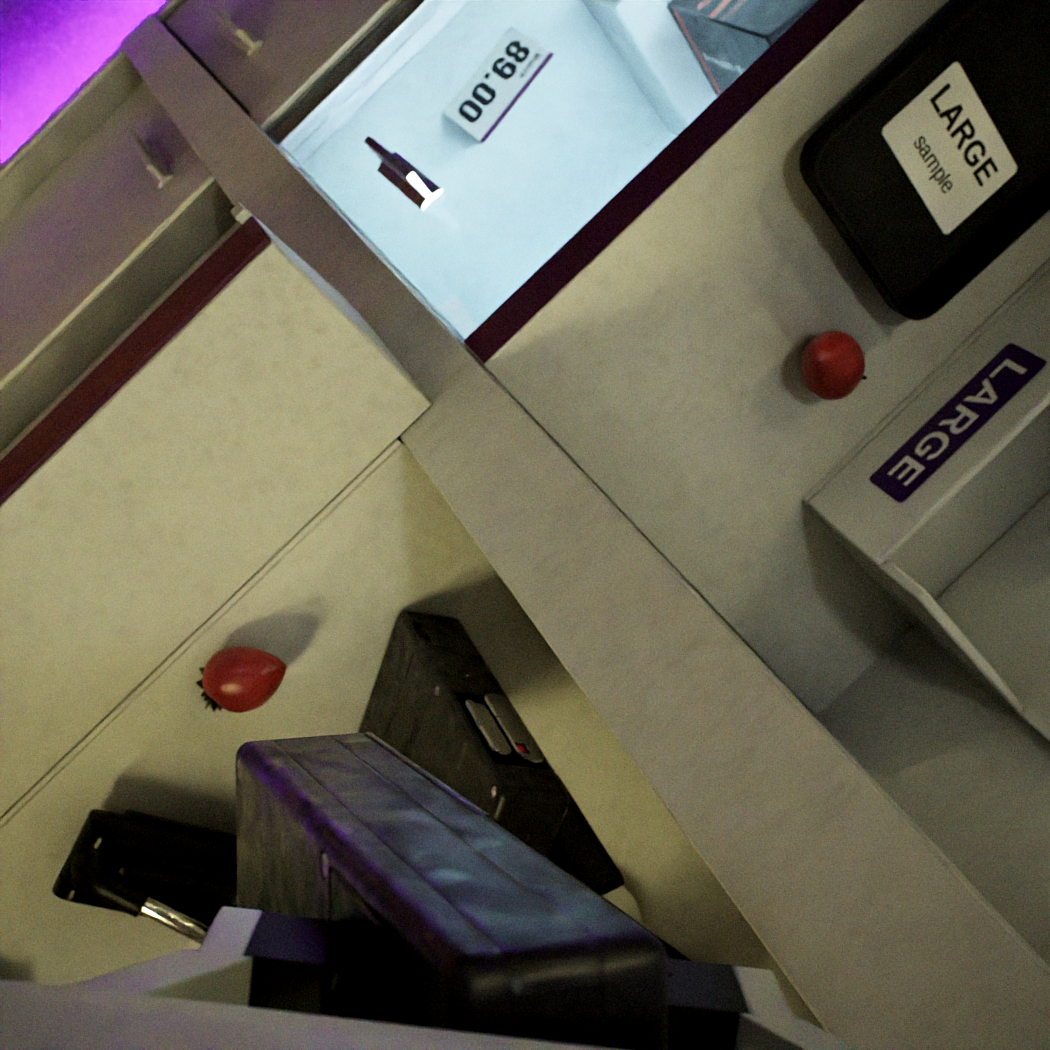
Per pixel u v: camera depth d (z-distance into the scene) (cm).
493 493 44.3
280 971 16.9
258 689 49.4
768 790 30.9
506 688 55.9
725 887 30.1
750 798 31.1
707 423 53.9
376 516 51.0
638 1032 15.1
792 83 49.3
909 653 60.7
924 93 49.7
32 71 126.5
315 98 80.7
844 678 61.4
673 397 52.9
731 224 50.7
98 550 48.1
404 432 50.1
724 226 50.7
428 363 52.1
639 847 61.6
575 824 49.3
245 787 23.8
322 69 82.1
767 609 58.5
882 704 60.0
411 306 55.7
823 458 56.3
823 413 55.4
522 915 15.8
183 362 46.4
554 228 90.3
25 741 50.2
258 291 46.3
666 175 50.1
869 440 56.2
